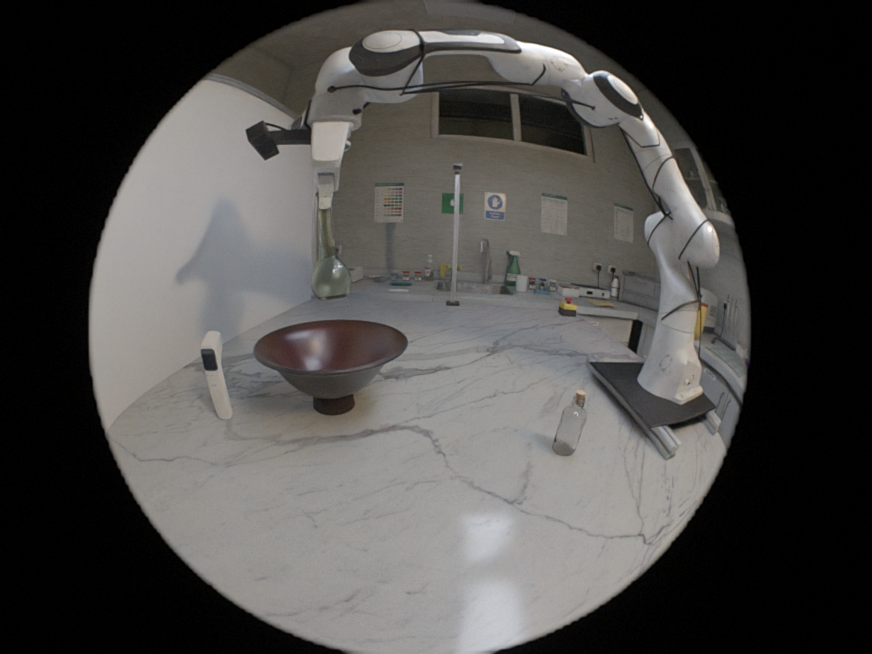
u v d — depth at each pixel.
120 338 0.331
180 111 0.276
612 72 0.981
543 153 1.759
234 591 0.109
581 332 0.996
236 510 0.241
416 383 0.606
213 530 0.194
